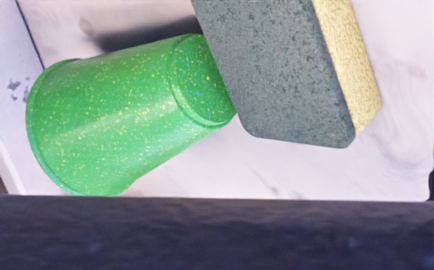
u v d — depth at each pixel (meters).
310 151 0.476
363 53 0.402
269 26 0.386
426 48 0.383
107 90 0.458
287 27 0.380
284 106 0.414
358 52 0.399
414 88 0.401
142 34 0.505
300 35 0.378
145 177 0.605
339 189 0.481
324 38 0.380
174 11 0.475
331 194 0.488
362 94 0.405
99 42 0.538
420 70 0.393
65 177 0.492
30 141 0.489
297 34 0.379
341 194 0.482
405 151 0.430
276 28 0.384
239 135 0.507
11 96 0.580
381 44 0.397
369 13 0.391
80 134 0.471
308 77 0.391
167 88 0.434
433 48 0.380
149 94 0.441
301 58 0.386
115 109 0.454
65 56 0.572
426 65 0.389
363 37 0.402
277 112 0.420
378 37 0.396
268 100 0.418
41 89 0.496
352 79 0.398
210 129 0.446
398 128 0.424
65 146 0.479
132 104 0.448
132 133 0.455
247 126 0.441
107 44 0.534
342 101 0.394
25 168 0.604
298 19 0.373
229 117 0.450
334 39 0.385
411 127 0.418
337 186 0.480
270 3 0.377
